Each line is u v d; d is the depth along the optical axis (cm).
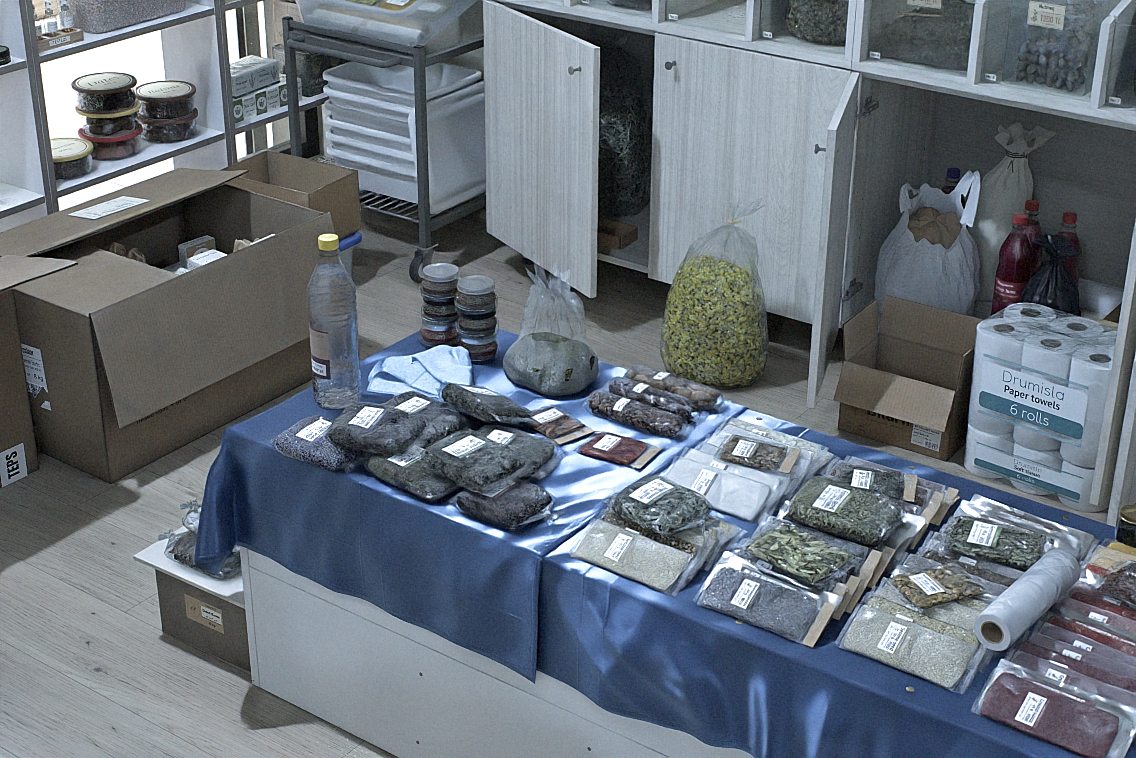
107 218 381.8
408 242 481.5
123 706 294.4
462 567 254.3
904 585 230.1
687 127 409.2
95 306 348.5
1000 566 236.2
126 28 421.1
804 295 406.6
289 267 385.5
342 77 457.9
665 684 235.7
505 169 442.6
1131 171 394.6
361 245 479.3
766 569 235.7
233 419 386.5
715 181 410.0
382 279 458.3
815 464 266.9
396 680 275.2
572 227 420.3
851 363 376.1
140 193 399.5
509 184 442.6
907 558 244.6
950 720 212.0
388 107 450.8
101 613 319.1
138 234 415.0
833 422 387.7
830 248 360.8
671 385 286.1
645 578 237.8
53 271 327.2
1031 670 216.2
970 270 391.8
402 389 289.4
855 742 221.5
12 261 338.4
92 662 305.6
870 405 373.4
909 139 409.1
